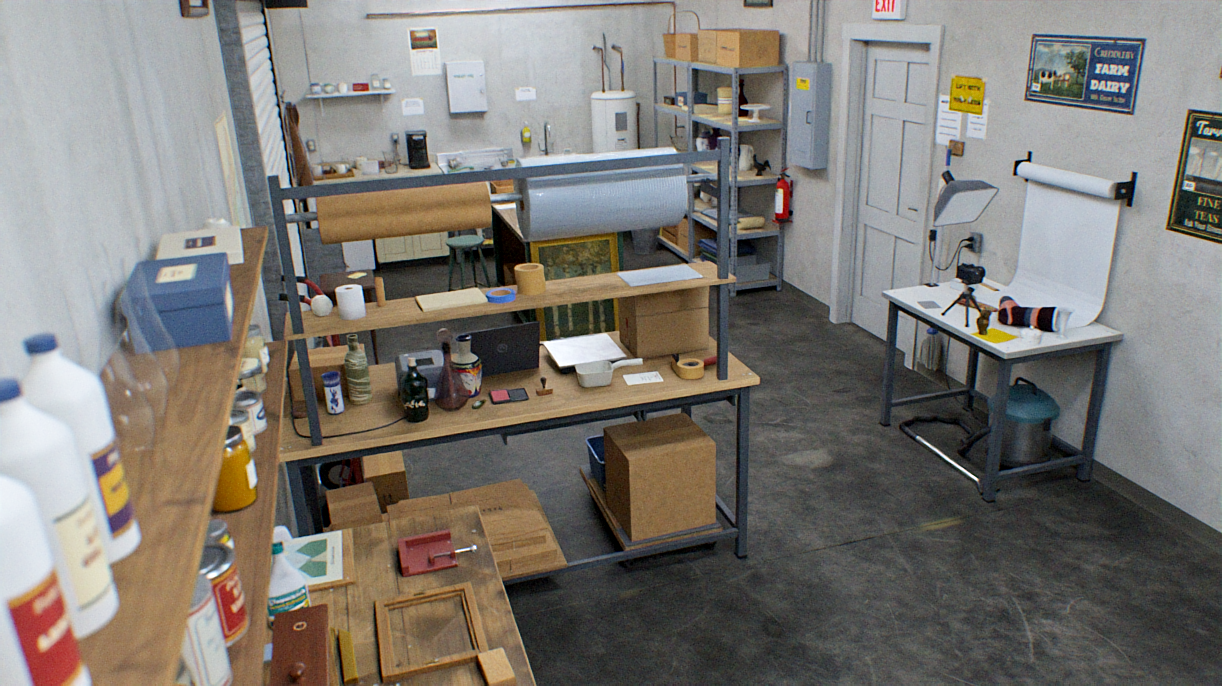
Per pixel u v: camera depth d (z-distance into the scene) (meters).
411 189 3.299
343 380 3.703
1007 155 4.884
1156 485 4.239
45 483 0.774
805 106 6.640
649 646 3.537
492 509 4.005
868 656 3.438
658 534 3.988
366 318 3.291
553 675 3.405
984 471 4.707
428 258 8.790
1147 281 4.132
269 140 5.222
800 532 4.241
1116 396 4.395
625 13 9.111
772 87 7.350
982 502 4.427
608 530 4.318
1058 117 4.505
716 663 3.433
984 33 4.925
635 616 3.712
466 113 8.975
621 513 4.041
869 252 6.534
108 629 0.837
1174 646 3.427
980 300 4.790
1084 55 4.296
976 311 4.636
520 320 7.204
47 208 1.307
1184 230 3.910
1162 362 4.114
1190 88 3.795
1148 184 4.057
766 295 7.564
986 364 5.283
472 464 4.986
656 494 3.917
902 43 5.758
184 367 1.451
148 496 1.066
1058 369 4.738
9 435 0.760
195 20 3.189
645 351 3.973
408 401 3.414
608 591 3.874
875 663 3.401
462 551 2.561
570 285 3.577
